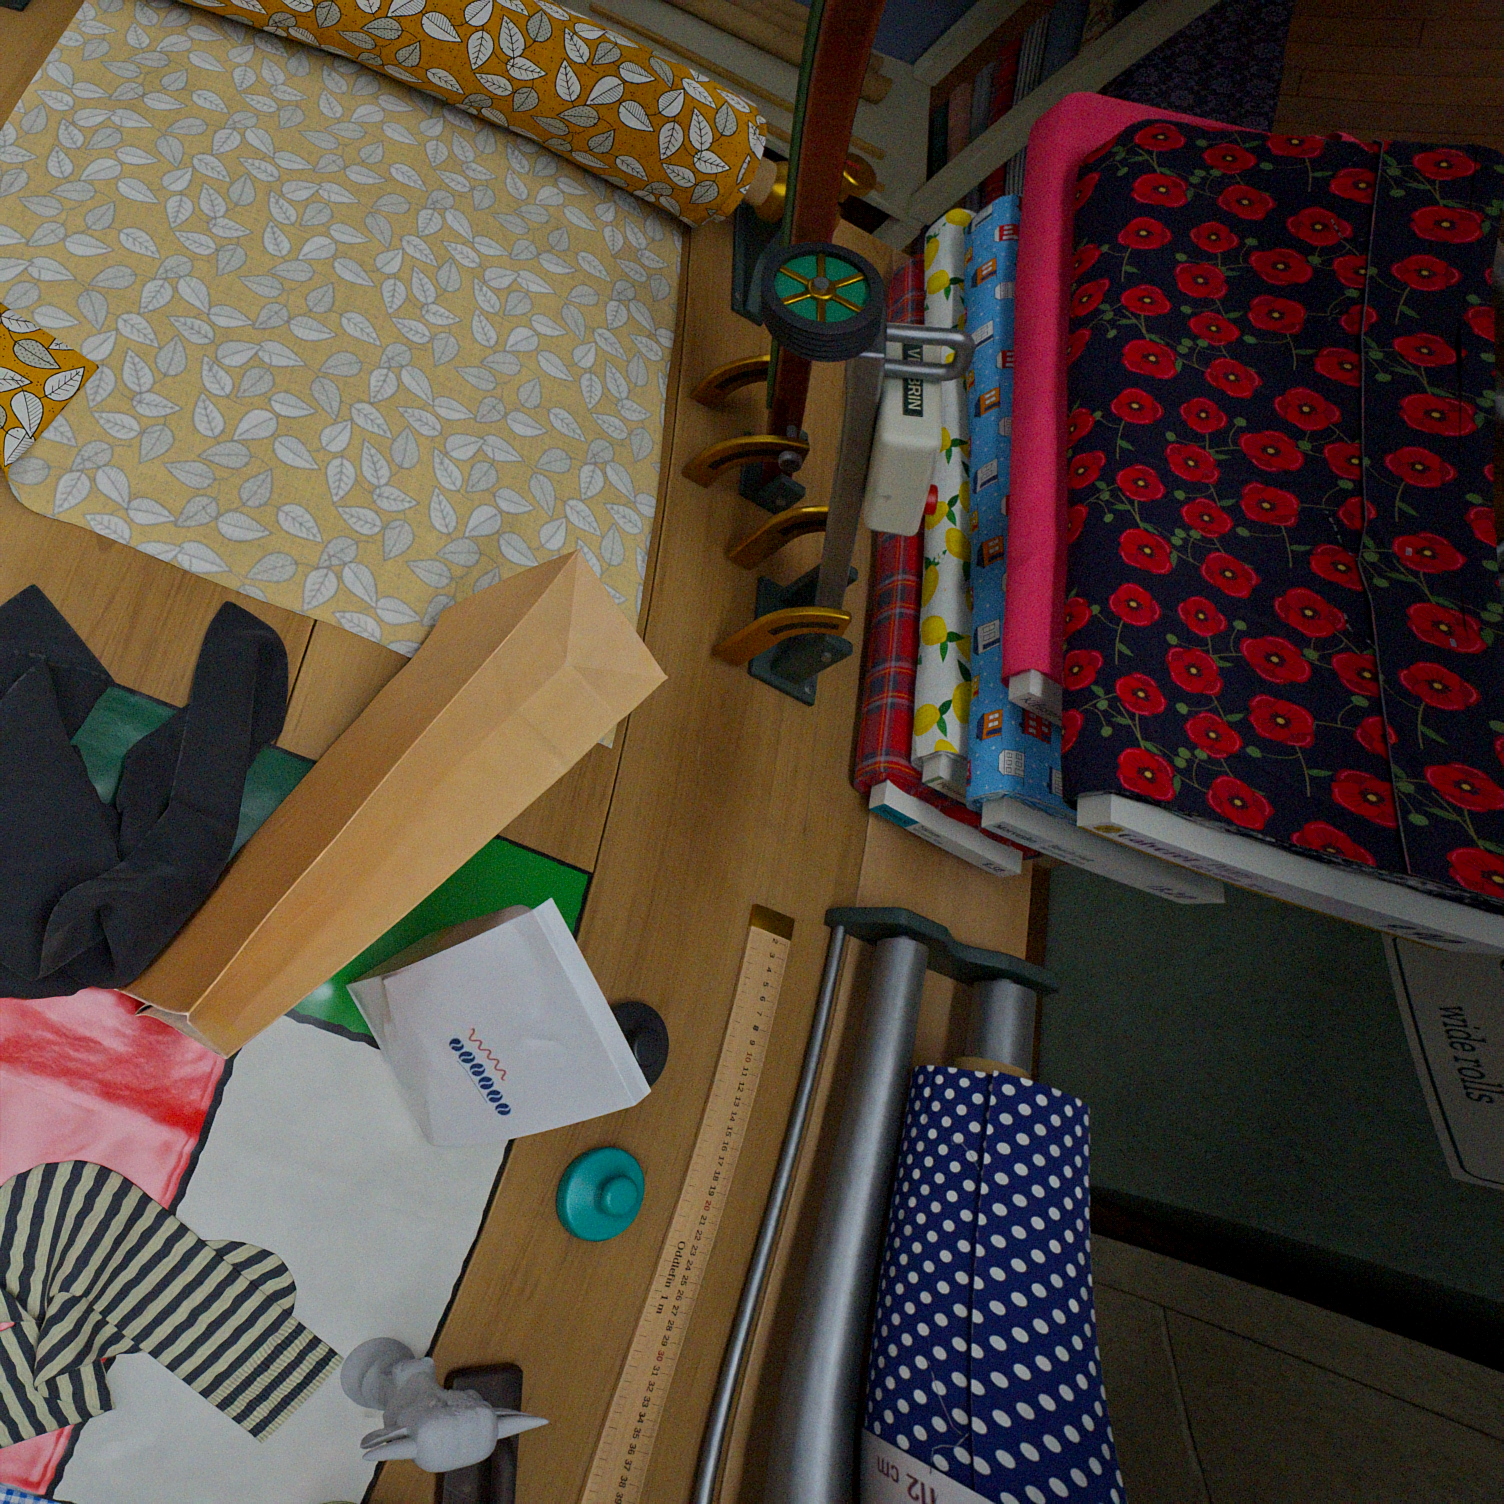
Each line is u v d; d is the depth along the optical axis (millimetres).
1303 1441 1229
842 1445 536
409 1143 628
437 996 563
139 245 789
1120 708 507
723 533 770
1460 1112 1220
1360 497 557
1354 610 533
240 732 677
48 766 644
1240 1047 1357
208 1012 528
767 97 1864
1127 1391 1335
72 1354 554
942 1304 524
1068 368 615
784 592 743
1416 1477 1178
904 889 703
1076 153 693
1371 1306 1443
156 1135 616
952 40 1873
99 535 721
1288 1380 1243
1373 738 509
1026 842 590
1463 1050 1231
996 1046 622
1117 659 517
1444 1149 1219
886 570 746
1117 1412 1338
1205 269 605
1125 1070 1453
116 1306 581
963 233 778
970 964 646
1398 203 624
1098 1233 1497
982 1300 513
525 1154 632
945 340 451
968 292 733
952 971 670
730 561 764
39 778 644
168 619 709
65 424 741
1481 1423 1157
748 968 670
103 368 756
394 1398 521
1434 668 523
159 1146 615
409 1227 611
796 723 732
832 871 702
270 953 536
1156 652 516
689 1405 588
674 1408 587
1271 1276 1506
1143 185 627
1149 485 551
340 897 541
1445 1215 1208
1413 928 495
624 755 711
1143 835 494
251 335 774
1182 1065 1398
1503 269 1802
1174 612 525
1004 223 722
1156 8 1463
